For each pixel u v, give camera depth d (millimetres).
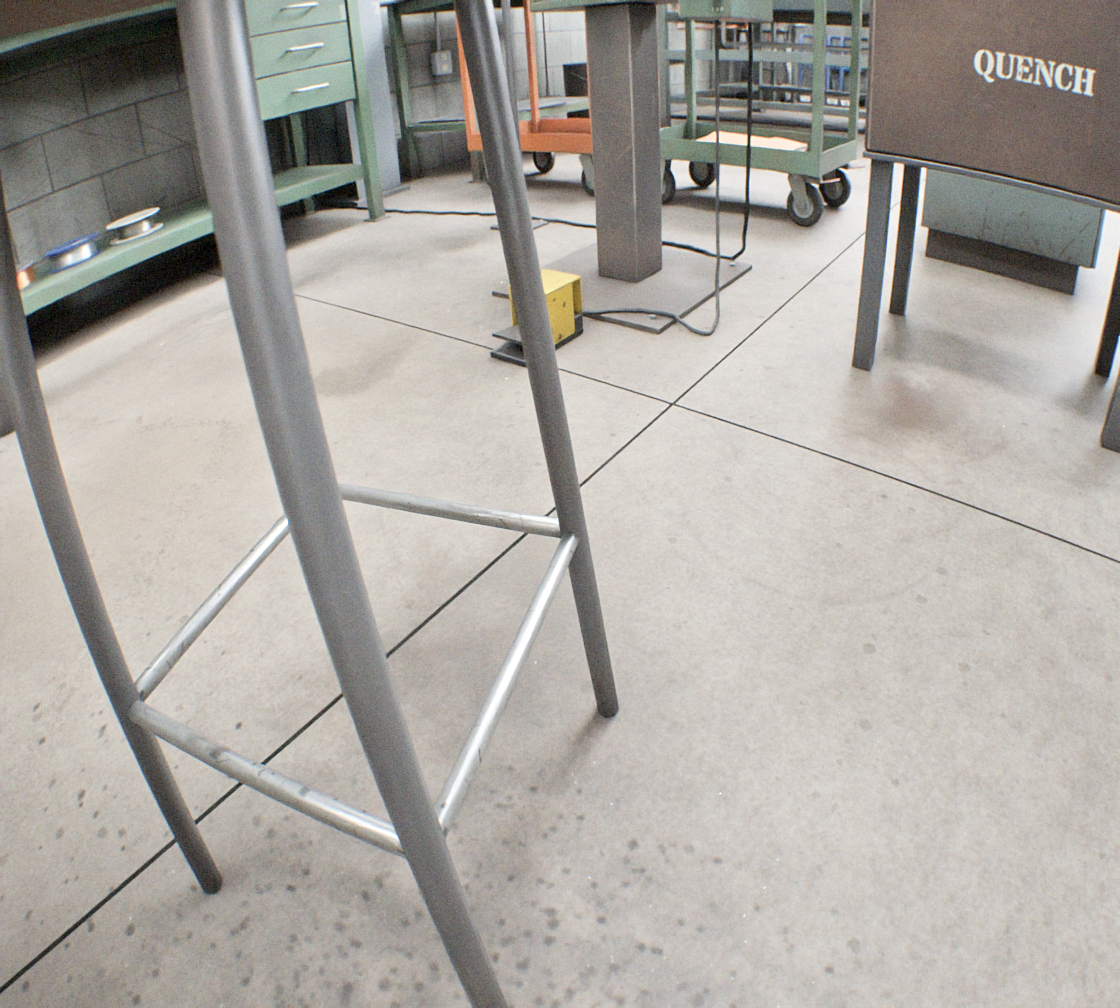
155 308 1886
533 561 795
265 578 797
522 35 3613
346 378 1264
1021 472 854
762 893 456
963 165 869
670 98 3895
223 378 1337
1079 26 666
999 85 781
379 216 2441
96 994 380
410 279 1751
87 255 1754
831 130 3792
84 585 327
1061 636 608
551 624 710
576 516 483
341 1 2024
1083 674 563
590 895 470
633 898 465
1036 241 1448
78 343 1727
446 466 978
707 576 750
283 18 1877
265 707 632
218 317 1699
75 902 442
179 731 355
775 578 737
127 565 832
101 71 1924
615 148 1411
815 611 690
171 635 718
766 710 595
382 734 259
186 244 2434
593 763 568
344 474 982
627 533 824
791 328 1305
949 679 592
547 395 431
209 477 1008
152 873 475
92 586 334
